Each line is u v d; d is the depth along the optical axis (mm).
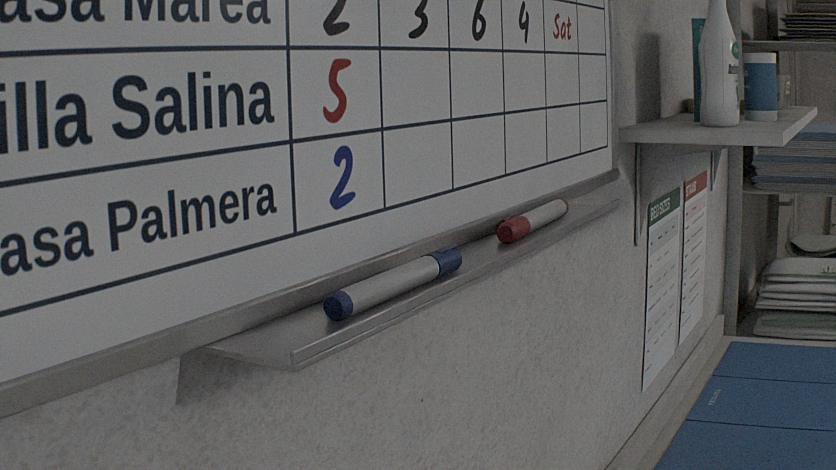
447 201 667
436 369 692
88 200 370
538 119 821
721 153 1793
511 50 763
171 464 434
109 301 382
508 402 823
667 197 1340
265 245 482
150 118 403
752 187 1913
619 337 1147
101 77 374
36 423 356
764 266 2637
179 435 441
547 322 903
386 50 585
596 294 1045
